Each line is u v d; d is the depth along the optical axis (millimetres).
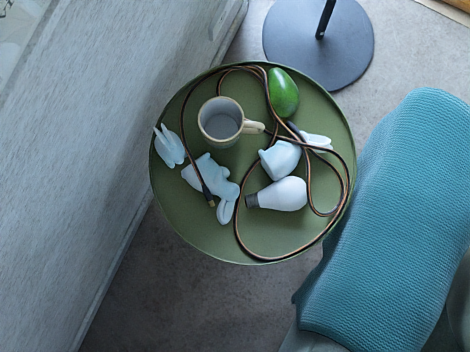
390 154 1375
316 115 1428
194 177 1370
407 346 1297
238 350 1894
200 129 1319
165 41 1317
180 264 1921
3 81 686
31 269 1150
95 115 1107
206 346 1895
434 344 1591
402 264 1307
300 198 1355
